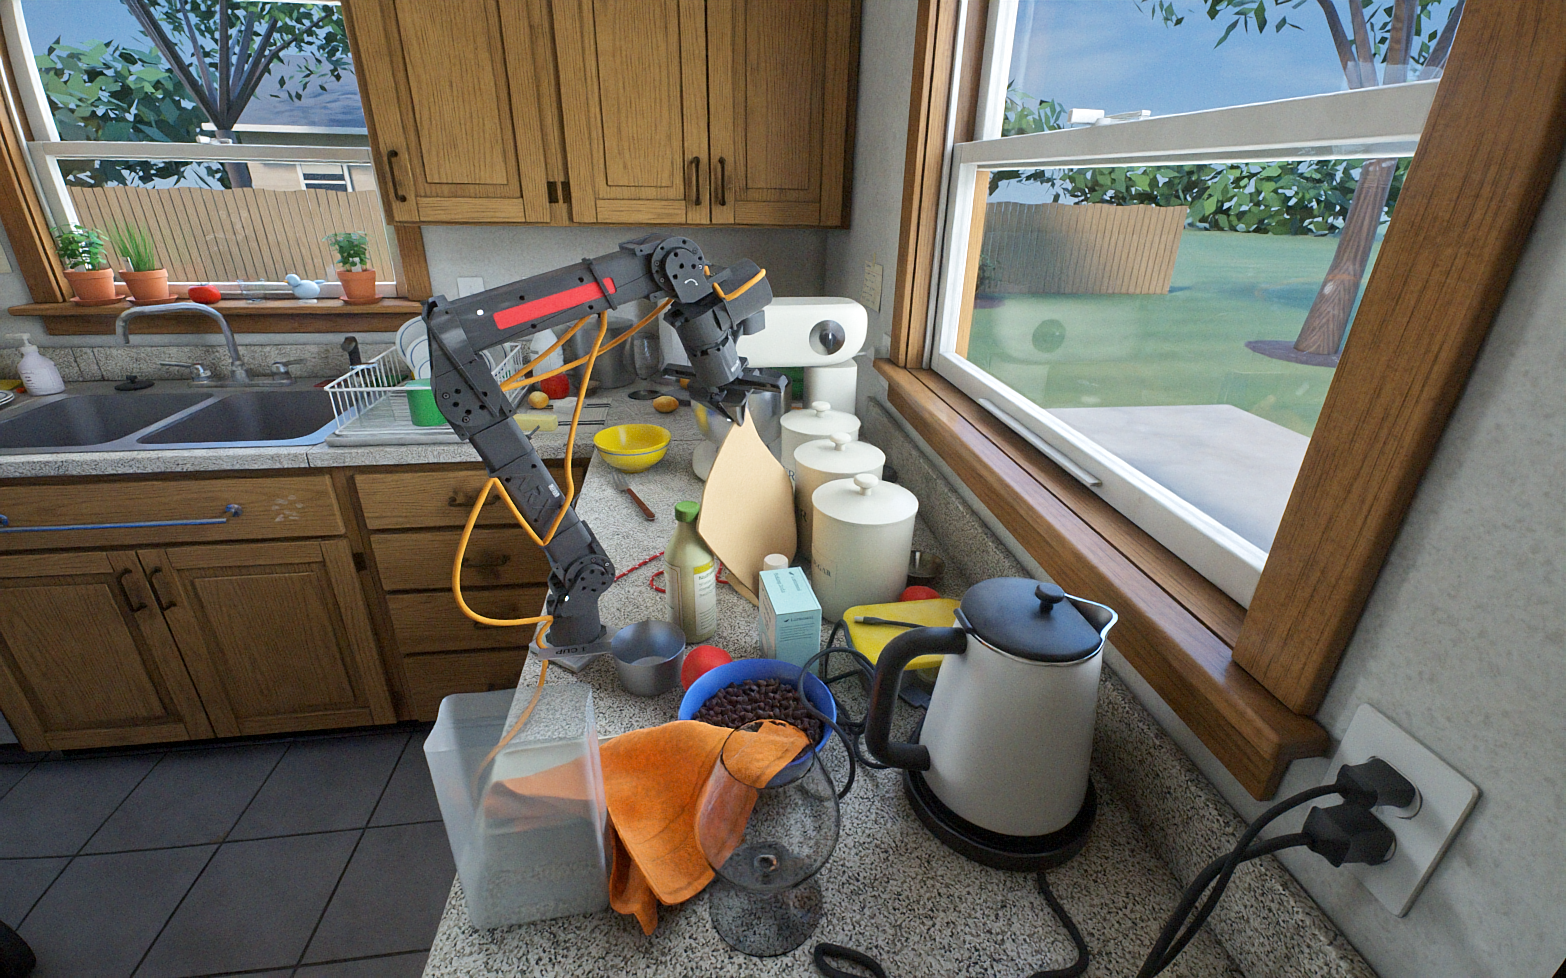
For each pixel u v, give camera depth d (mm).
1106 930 532
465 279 1905
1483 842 357
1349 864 429
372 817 1610
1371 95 446
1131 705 631
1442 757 377
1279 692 464
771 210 1640
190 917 1383
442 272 1894
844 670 816
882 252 1433
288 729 1708
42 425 1648
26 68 1639
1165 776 579
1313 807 421
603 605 930
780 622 735
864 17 1493
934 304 1248
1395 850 401
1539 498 328
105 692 1596
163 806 1625
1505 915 345
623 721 731
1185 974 503
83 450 1394
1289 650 455
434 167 1504
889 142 1351
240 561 1508
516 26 1417
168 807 1623
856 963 506
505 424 683
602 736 710
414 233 1829
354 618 1605
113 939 1335
